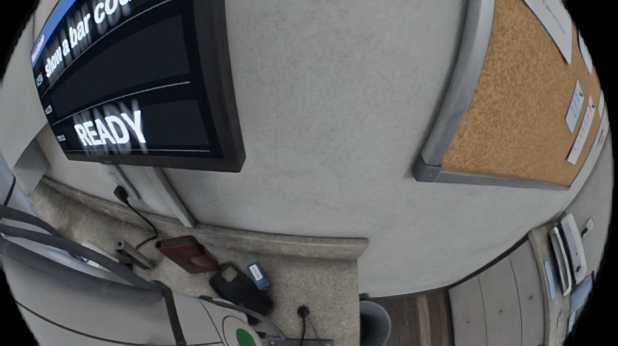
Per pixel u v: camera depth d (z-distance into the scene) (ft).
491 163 0.642
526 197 0.866
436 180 0.722
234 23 0.429
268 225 1.212
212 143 0.461
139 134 0.443
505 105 0.431
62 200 1.499
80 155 0.536
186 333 0.167
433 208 0.988
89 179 1.122
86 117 0.383
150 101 0.369
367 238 1.269
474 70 0.373
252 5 0.391
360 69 0.516
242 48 0.488
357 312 1.120
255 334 0.306
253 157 0.805
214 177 0.917
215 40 0.289
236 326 0.274
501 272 1.815
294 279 1.312
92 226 1.366
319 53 0.494
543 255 0.981
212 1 0.231
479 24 0.263
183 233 1.353
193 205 1.135
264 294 1.179
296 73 0.544
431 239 1.293
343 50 0.480
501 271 1.824
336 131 0.687
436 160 0.645
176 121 0.412
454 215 1.040
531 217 1.118
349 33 0.440
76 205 1.510
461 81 0.418
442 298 3.291
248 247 1.363
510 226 1.220
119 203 1.331
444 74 0.470
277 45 0.482
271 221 1.172
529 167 0.604
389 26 0.404
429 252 1.501
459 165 0.680
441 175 0.698
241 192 0.985
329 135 0.702
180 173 0.918
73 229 1.244
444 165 0.690
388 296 3.294
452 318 2.814
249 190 0.967
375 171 0.812
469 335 1.879
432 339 2.586
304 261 1.419
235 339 0.238
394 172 0.807
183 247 0.959
